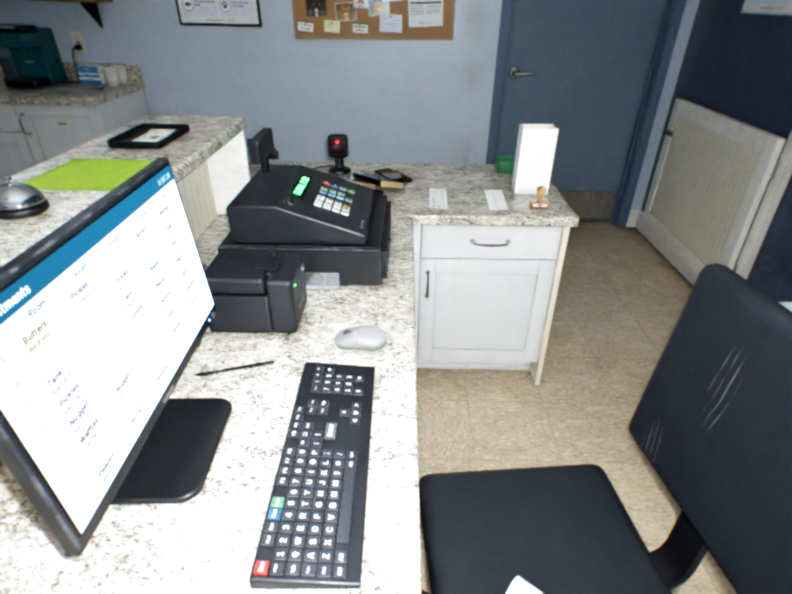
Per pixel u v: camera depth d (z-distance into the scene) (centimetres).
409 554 68.9
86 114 277.2
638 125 332.7
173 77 319.0
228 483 78.6
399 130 332.8
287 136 336.0
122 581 65.8
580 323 256.3
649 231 342.2
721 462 85.6
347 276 130.3
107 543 70.2
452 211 178.3
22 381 50.2
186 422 87.8
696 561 98.4
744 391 81.6
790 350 74.1
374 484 78.5
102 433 61.8
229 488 77.8
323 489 75.2
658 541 154.7
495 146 335.8
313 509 72.3
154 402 74.1
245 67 315.2
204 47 310.0
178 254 85.4
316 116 329.2
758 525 78.1
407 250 150.7
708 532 87.8
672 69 312.1
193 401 92.3
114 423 64.3
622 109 331.3
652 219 329.2
